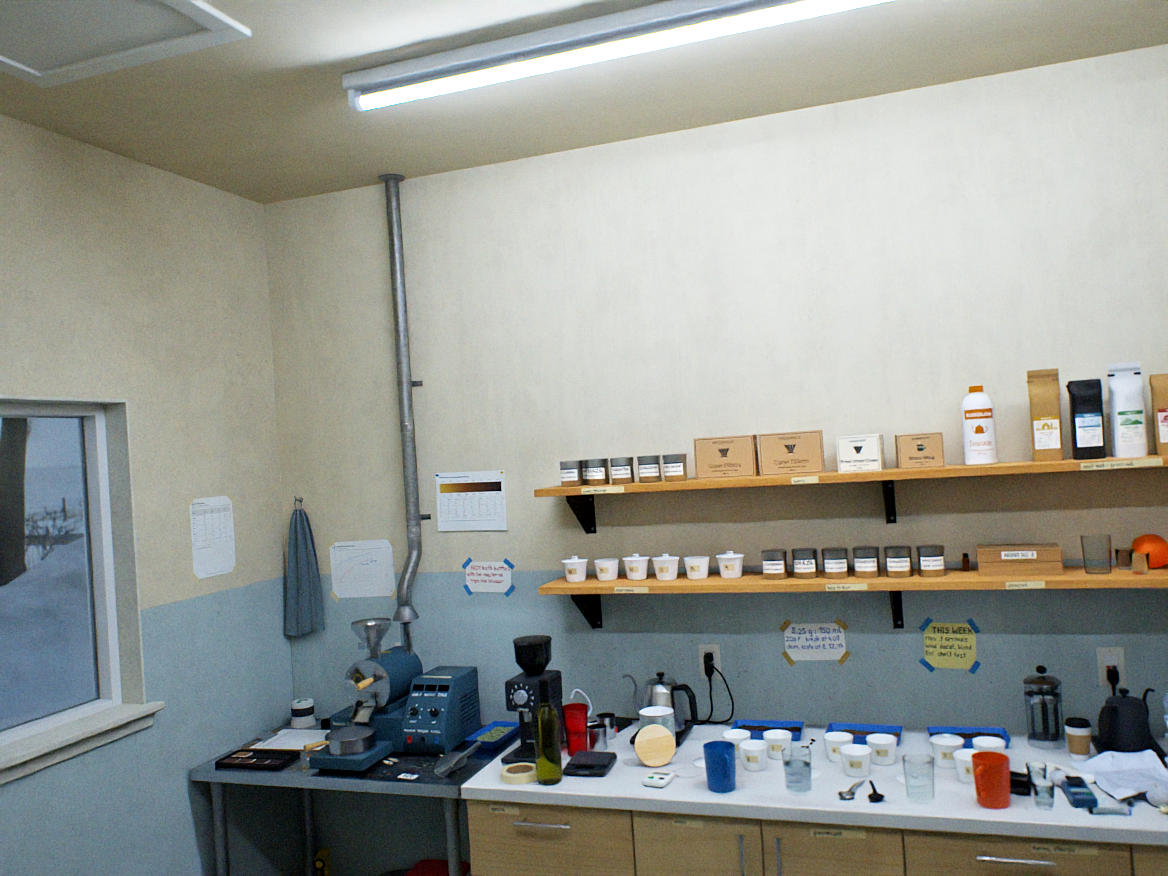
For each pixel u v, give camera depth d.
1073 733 2.576
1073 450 2.698
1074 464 2.581
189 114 2.754
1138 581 2.516
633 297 3.242
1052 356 2.815
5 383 2.616
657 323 3.215
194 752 3.196
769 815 2.410
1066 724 2.593
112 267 3.000
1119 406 2.645
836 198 3.016
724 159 3.133
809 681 3.059
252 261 3.655
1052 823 2.195
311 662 3.688
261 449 3.631
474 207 3.437
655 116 3.030
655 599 3.227
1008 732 2.851
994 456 2.744
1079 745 2.570
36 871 2.607
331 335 3.644
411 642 3.371
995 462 2.746
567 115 2.968
